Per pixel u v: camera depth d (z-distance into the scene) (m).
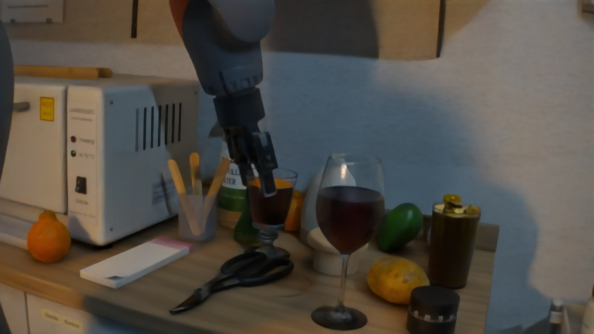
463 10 1.058
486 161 1.088
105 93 0.914
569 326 0.952
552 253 1.067
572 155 1.027
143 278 0.882
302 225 1.084
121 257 0.927
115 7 1.328
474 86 1.074
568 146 1.027
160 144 1.073
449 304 0.730
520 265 1.093
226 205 1.141
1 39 0.468
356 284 0.913
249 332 0.739
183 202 1.062
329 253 0.939
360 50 1.142
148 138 1.036
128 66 1.339
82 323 0.841
